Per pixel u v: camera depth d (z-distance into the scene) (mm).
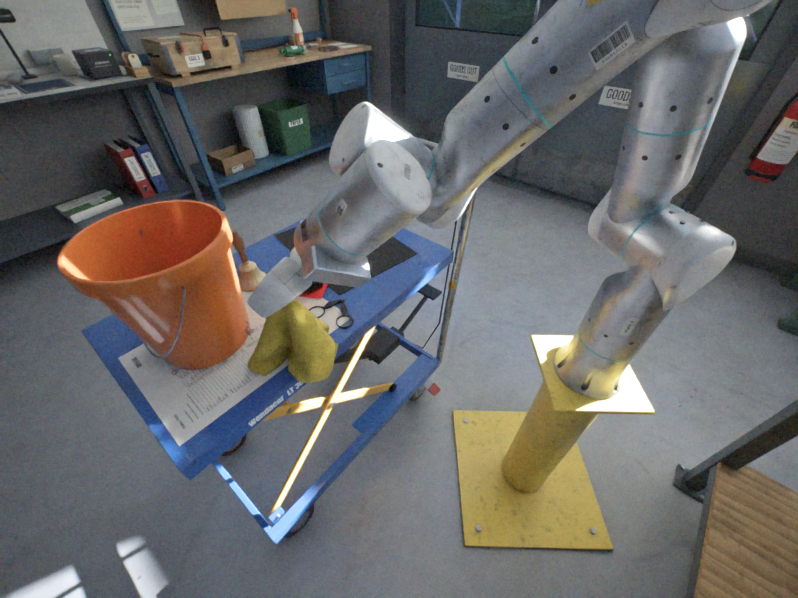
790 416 923
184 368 726
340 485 1279
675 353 1720
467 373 1633
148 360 753
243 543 1149
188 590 1062
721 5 310
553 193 2929
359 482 1287
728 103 1998
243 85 2954
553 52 366
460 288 2065
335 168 465
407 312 1921
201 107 2788
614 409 776
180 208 704
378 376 1621
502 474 1296
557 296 2017
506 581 1079
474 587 1069
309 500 1054
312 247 459
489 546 1136
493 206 2774
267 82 3094
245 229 2524
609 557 1124
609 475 1306
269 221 2604
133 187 2431
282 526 1004
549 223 2591
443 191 505
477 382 1598
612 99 2331
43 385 1581
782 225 2033
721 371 1643
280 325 673
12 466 1324
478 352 1723
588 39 349
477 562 1114
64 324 1851
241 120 2775
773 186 1970
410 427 1441
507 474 1261
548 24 367
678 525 1188
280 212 2700
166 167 2788
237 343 756
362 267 506
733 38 386
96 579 1080
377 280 947
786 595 887
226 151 2856
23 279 2117
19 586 1066
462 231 1060
